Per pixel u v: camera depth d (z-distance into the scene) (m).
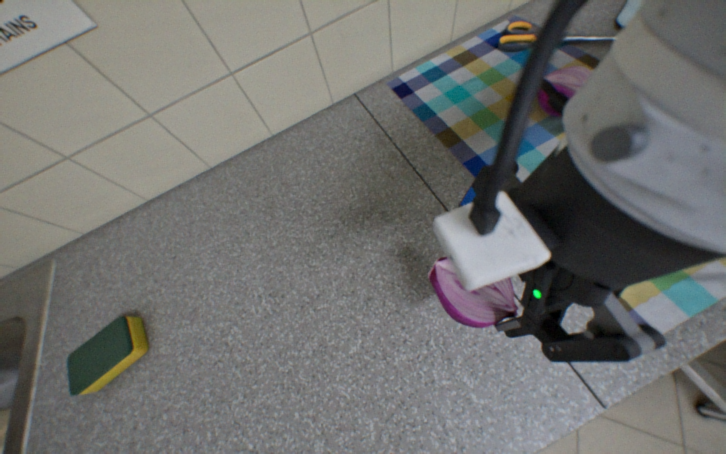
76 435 0.348
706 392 0.793
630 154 0.069
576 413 0.258
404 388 0.296
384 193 0.416
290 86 0.467
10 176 0.384
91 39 0.310
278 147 0.513
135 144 0.427
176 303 0.405
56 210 0.455
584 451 0.866
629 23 0.084
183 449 0.315
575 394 0.264
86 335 0.413
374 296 0.348
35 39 0.290
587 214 0.104
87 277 0.466
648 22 0.073
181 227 0.473
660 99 0.069
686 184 0.069
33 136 0.359
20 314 0.457
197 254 0.439
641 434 0.856
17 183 0.395
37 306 0.457
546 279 0.152
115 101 0.369
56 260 0.501
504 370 0.285
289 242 0.412
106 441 0.337
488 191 0.084
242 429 0.311
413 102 0.490
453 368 0.295
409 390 0.294
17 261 0.499
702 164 0.065
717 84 0.059
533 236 0.106
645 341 0.124
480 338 0.302
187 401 0.338
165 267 0.440
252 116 0.480
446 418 0.277
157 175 0.488
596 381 0.265
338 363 0.321
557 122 0.407
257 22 0.370
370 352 0.319
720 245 0.074
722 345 0.911
